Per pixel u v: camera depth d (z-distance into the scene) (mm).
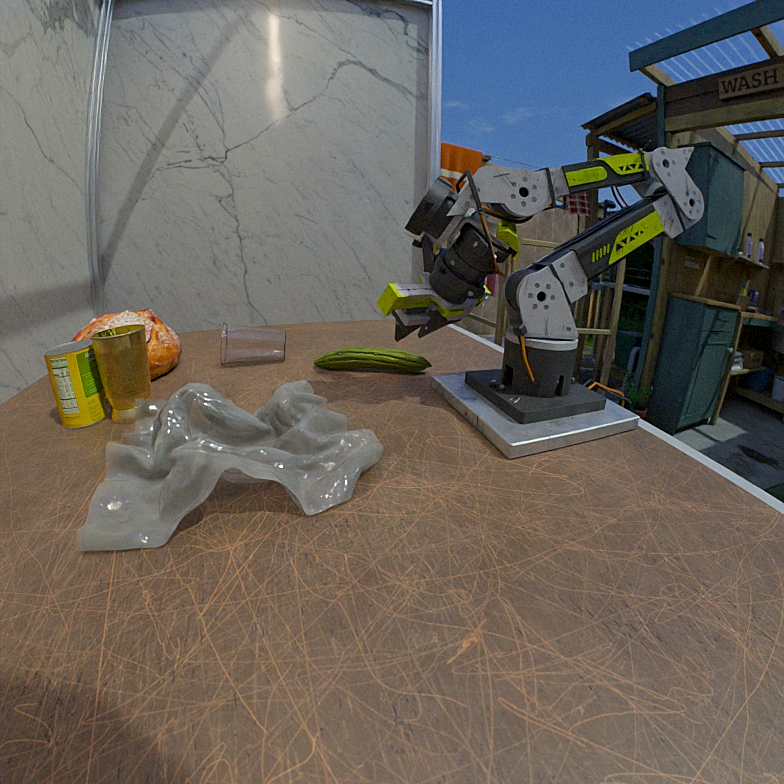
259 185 822
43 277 526
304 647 160
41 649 113
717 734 85
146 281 810
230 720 113
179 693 120
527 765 97
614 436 391
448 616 183
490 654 157
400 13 727
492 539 245
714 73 1112
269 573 208
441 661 155
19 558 164
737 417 2213
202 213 801
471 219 367
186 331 890
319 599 193
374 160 883
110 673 117
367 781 94
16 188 397
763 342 2231
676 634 146
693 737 88
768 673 102
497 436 367
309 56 722
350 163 868
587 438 378
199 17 586
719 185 1479
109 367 355
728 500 254
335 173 867
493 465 340
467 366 638
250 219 846
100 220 710
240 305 914
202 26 601
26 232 451
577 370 2702
